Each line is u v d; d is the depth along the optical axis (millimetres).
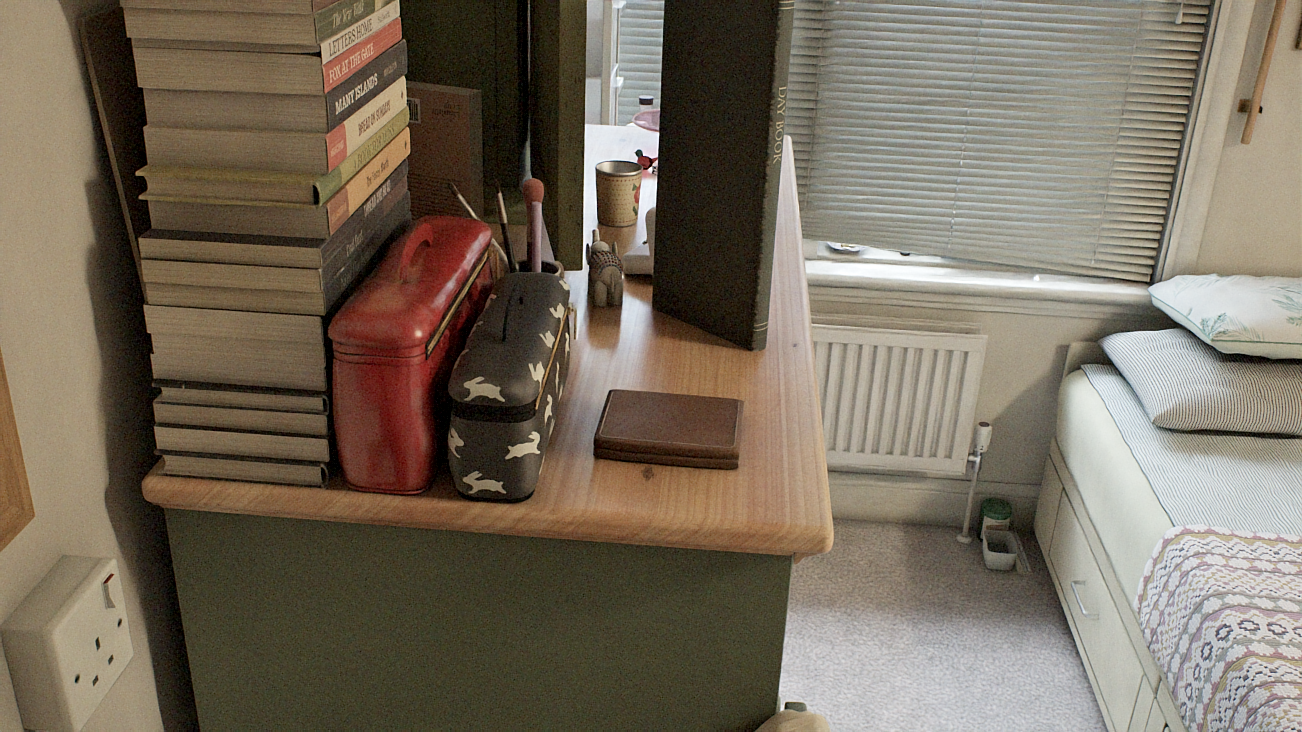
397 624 937
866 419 3169
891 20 2881
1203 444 2675
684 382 1049
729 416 956
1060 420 3077
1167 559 2294
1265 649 1985
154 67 802
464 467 847
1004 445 3308
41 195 775
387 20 939
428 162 1264
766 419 992
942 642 2930
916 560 3245
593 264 1188
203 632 956
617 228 1409
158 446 872
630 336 1132
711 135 1075
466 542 900
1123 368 2899
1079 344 3111
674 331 1147
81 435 846
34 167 765
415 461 849
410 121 1253
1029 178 3013
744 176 1059
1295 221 2986
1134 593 2452
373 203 931
